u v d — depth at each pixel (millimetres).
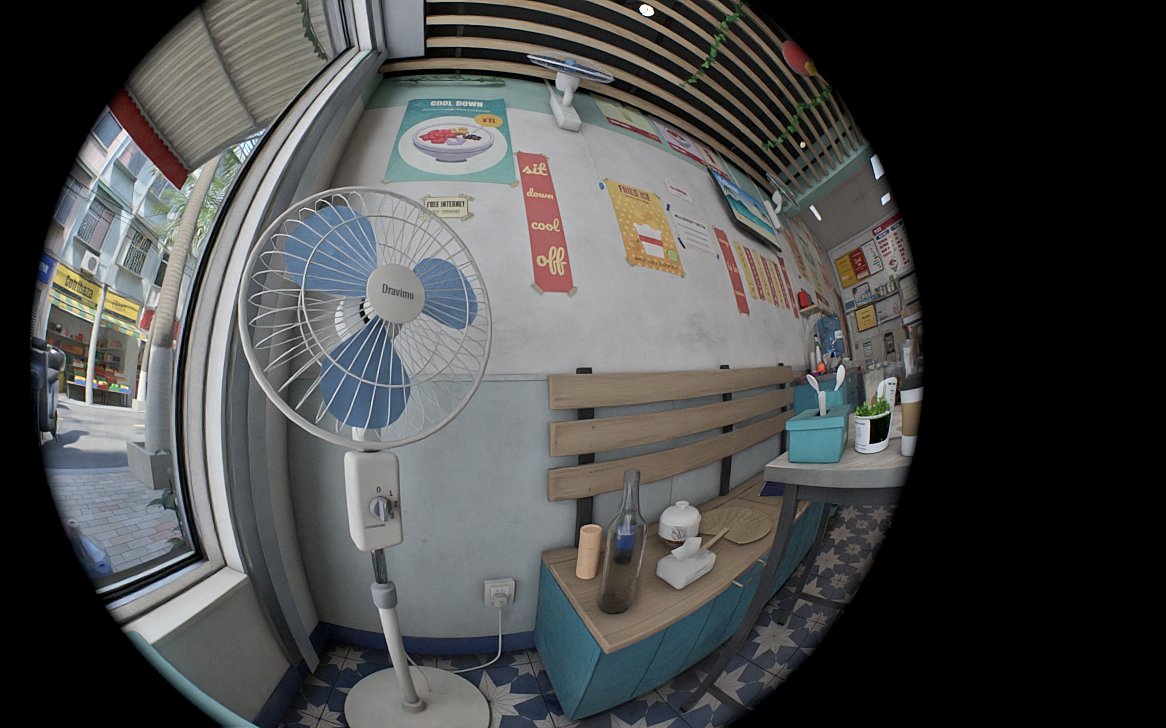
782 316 915
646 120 1094
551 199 834
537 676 399
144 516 522
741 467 717
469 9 643
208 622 133
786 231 1176
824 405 175
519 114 939
